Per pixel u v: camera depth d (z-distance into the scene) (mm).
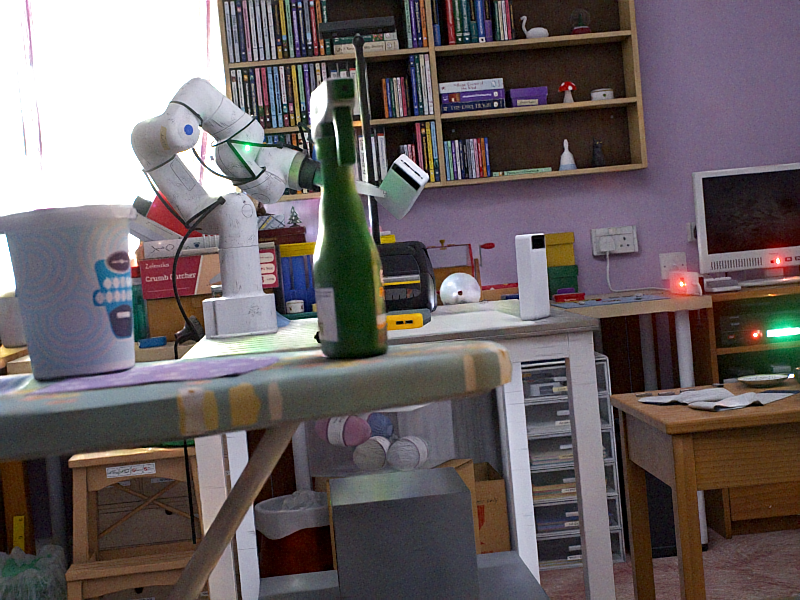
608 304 3787
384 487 2792
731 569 3654
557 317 2359
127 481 3632
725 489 3982
